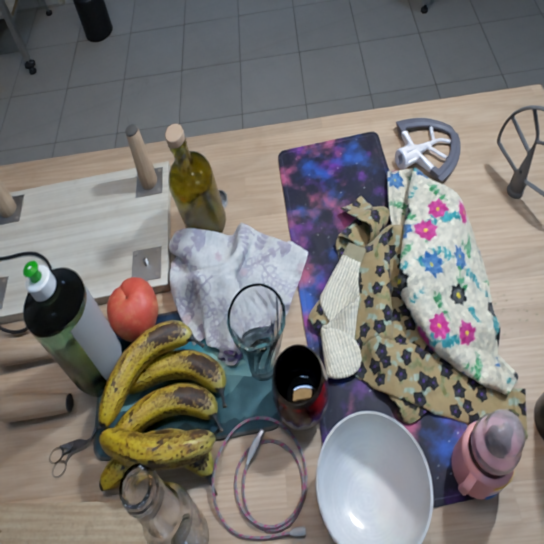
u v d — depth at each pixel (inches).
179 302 30.98
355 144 36.79
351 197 34.43
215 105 91.97
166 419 28.16
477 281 29.59
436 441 26.04
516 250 31.18
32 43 107.86
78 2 99.46
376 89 89.48
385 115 38.07
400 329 28.80
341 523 24.00
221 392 27.44
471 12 97.15
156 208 35.05
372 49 94.94
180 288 30.69
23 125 95.01
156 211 34.91
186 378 28.54
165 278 32.10
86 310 24.62
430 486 22.39
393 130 37.23
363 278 29.92
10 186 38.66
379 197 34.18
